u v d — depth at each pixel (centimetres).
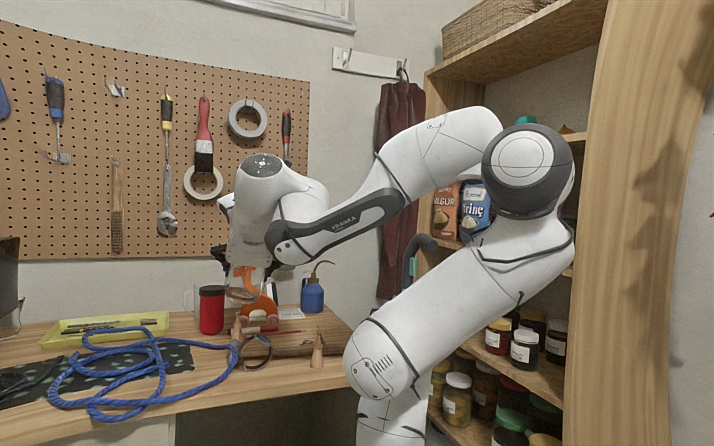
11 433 68.5
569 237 52.5
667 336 100.5
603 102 87.0
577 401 92.5
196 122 123.9
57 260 116.9
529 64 134.8
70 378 83.3
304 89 134.8
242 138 127.7
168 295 127.8
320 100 139.4
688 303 98.7
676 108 94.1
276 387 82.3
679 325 100.3
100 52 114.1
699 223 96.9
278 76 133.6
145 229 121.7
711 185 95.6
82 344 99.2
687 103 94.9
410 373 53.1
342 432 115.8
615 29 85.8
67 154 113.1
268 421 141.1
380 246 153.0
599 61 86.9
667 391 101.6
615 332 94.9
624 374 96.9
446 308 55.0
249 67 130.2
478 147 57.1
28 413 73.0
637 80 89.5
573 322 90.9
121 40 117.5
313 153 140.2
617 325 94.9
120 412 72.6
